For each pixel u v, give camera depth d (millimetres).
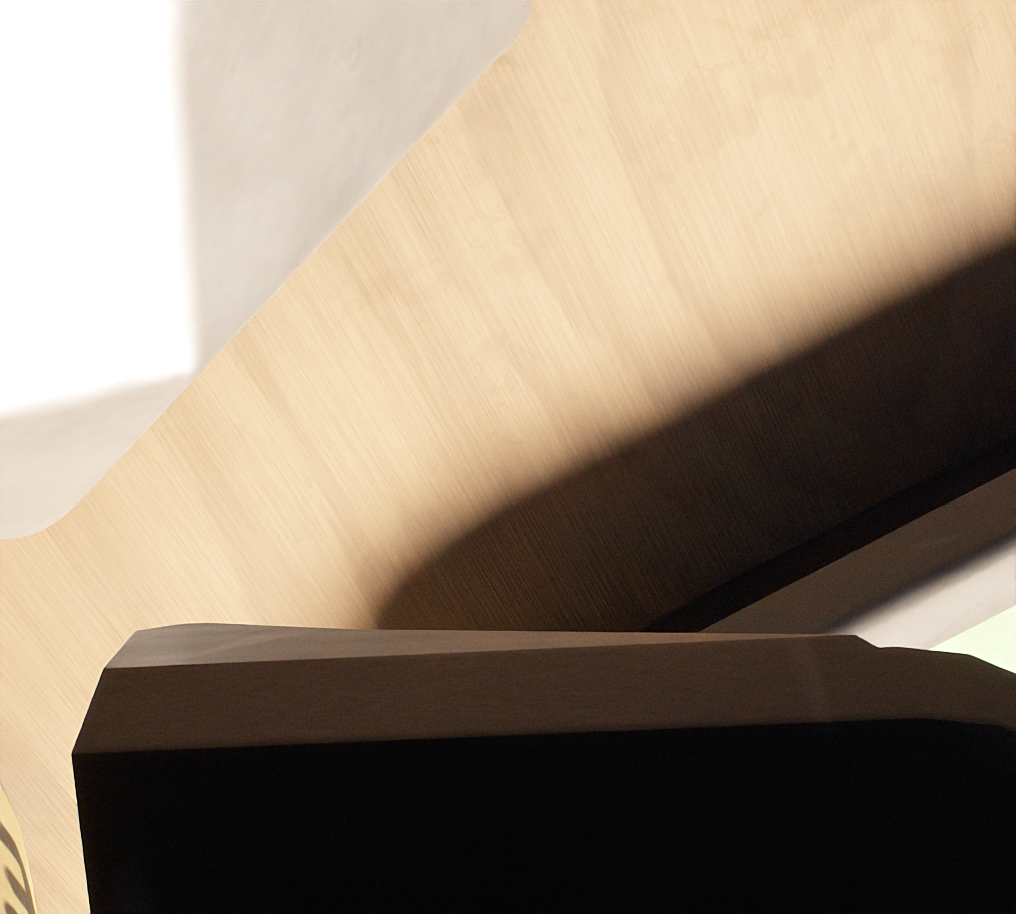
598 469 372
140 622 370
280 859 72
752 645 75
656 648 75
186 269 261
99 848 72
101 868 72
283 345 347
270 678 75
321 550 370
